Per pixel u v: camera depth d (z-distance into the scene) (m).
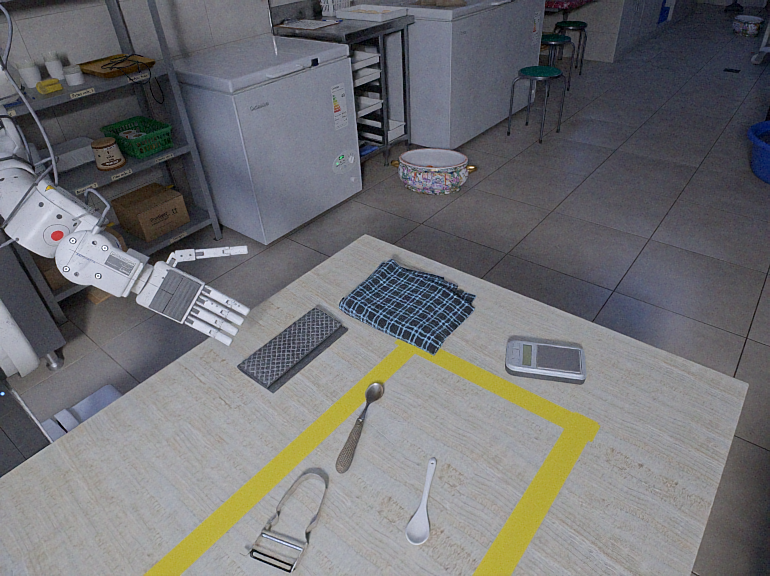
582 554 0.635
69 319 2.222
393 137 3.327
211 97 2.221
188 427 0.830
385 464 0.757
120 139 2.257
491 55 3.408
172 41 2.519
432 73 3.184
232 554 0.658
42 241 0.736
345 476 0.744
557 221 2.678
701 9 7.532
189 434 0.818
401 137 3.370
